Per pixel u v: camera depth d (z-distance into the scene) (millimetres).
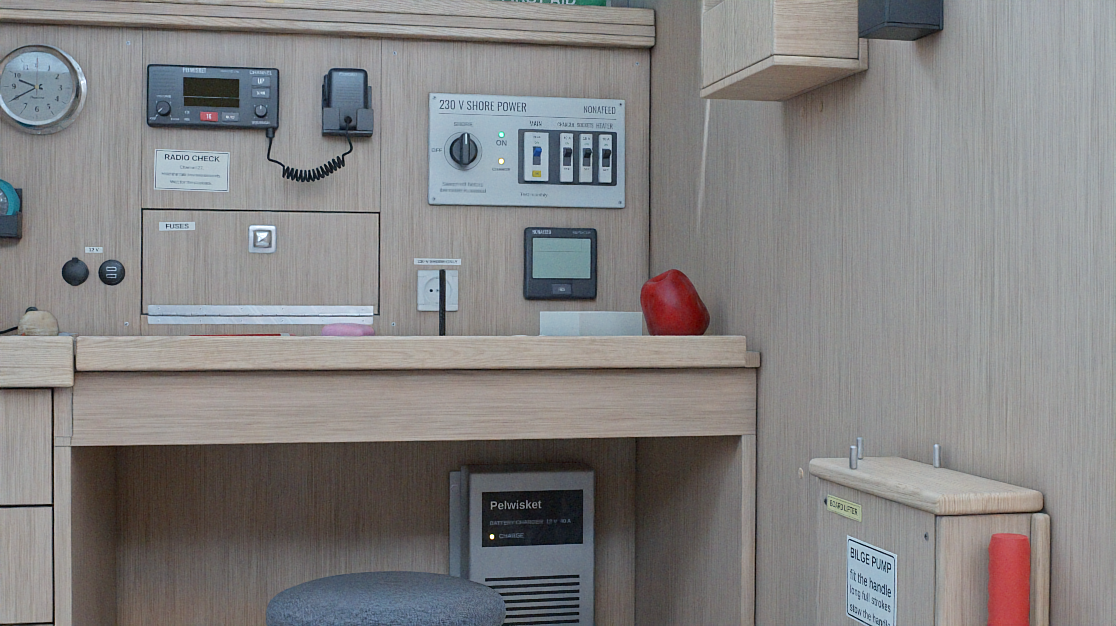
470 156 2023
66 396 1475
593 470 2008
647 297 1748
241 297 1971
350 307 2004
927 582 1045
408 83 2022
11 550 1463
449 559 2043
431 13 1999
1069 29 1009
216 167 1962
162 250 1946
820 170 1465
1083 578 990
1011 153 1089
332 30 1968
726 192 1761
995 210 1113
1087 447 986
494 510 1974
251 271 1974
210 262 1961
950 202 1187
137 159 1939
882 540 1122
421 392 1559
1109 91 961
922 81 1237
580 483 2002
